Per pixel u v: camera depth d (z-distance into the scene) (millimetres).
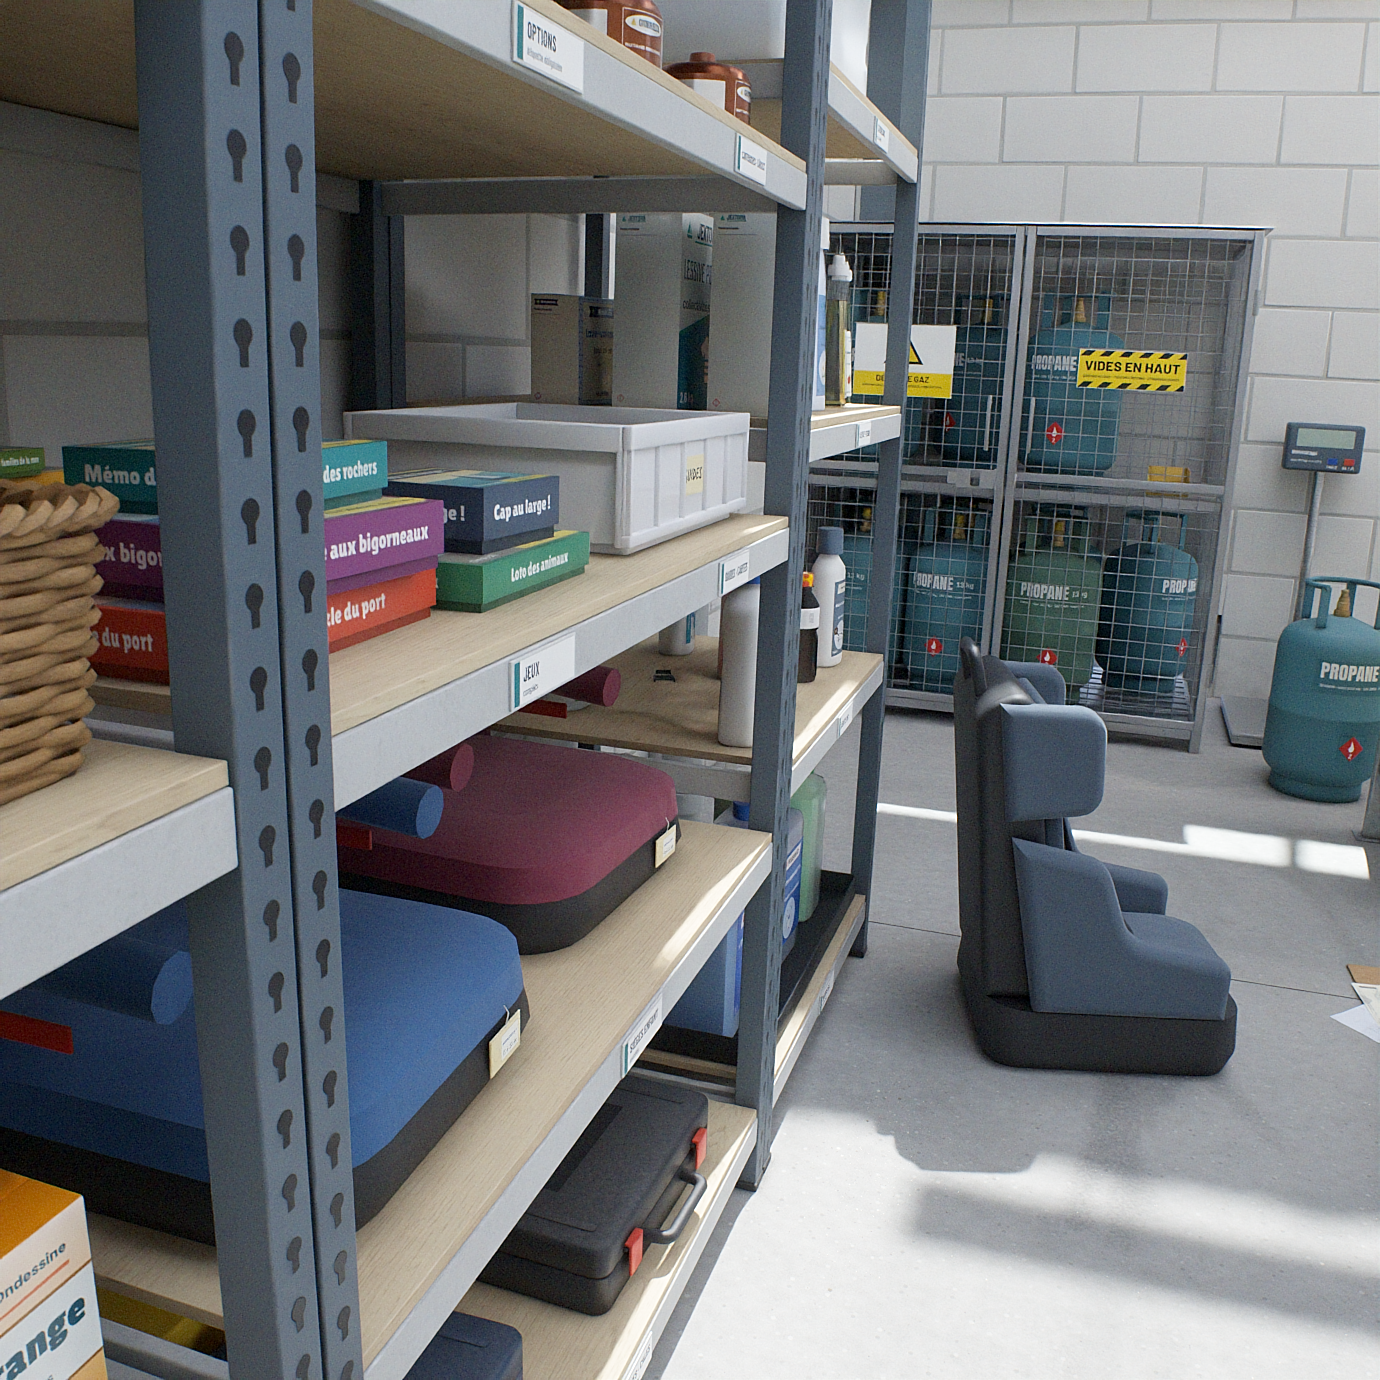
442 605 912
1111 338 3757
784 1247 1631
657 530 1218
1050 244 4188
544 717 1832
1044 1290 1562
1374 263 4030
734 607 1681
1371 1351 1461
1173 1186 1772
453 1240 849
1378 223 4001
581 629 941
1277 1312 1526
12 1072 848
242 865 583
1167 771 3645
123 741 646
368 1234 851
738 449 1466
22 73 964
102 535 710
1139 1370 1433
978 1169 1803
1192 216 4173
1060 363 3758
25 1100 841
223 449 537
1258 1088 2025
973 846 2087
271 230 551
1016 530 4555
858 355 3850
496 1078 1045
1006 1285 1570
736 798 1666
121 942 793
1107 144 4205
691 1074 2026
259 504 565
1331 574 4282
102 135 1184
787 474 1503
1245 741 3886
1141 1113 1950
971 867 2126
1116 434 3851
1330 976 2415
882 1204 1722
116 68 947
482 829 1287
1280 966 2452
